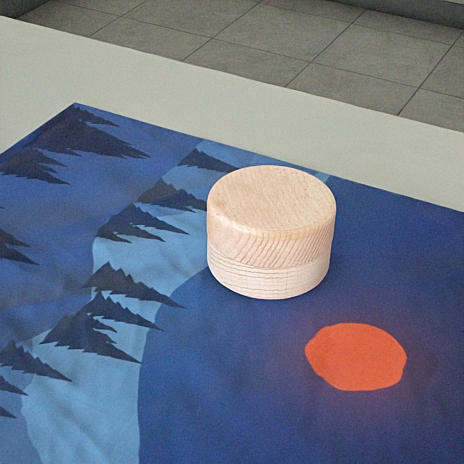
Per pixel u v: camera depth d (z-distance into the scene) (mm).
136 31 2866
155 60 590
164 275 410
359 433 338
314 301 398
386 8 3026
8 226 438
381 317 391
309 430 339
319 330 383
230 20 2955
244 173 411
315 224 381
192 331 380
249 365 365
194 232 437
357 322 388
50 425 337
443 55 2784
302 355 371
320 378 360
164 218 446
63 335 376
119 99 546
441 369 366
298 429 339
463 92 2589
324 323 387
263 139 513
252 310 392
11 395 349
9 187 465
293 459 327
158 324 383
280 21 2959
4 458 324
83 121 522
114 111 534
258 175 410
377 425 341
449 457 330
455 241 437
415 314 393
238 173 411
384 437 337
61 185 468
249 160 491
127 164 486
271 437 335
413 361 370
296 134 518
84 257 419
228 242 385
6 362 363
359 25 2951
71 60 587
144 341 375
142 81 566
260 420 342
